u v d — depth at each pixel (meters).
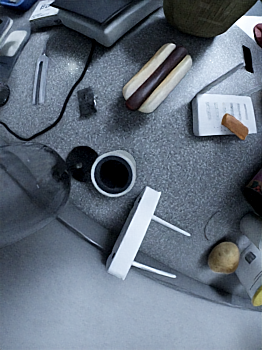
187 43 0.224
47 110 0.259
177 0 0.131
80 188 0.281
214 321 0.188
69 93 0.246
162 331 0.136
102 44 0.219
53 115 0.260
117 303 0.157
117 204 0.282
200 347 0.115
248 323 0.201
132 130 0.259
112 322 0.124
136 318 0.145
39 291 0.110
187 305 0.215
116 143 0.264
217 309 0.234
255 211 0.251
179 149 0.260
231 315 0.223
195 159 0.261
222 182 0.265
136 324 0.135
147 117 0.254
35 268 0.132
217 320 0.193
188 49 0.226
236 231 0.282
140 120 0.255
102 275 0.191
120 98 0.250
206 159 0.260
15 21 0.216
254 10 0.774
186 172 0.266
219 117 0.223
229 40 0.212
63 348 0.065
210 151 0.257
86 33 0.205
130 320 0.138
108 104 0.253
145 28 0.222
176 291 0.244
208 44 0.220
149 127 0.256
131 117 0.255
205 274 0.306
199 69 0.232
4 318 0.058
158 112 0.251
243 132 0.211
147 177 0.271
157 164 0.266
